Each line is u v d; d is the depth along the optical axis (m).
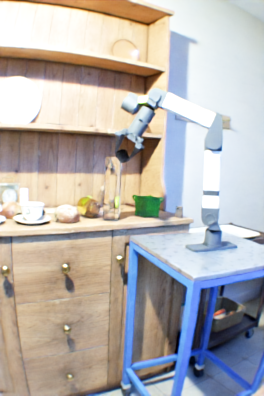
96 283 1.215
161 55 1.539
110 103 1.586
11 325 1.052
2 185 1.242
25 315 1.078
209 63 1.937
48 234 1.090
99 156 1.598
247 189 2.278
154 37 1.585
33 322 1.097
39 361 1.126
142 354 1.397
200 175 2.011
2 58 1.267
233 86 2.076
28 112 1.360
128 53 1.584
